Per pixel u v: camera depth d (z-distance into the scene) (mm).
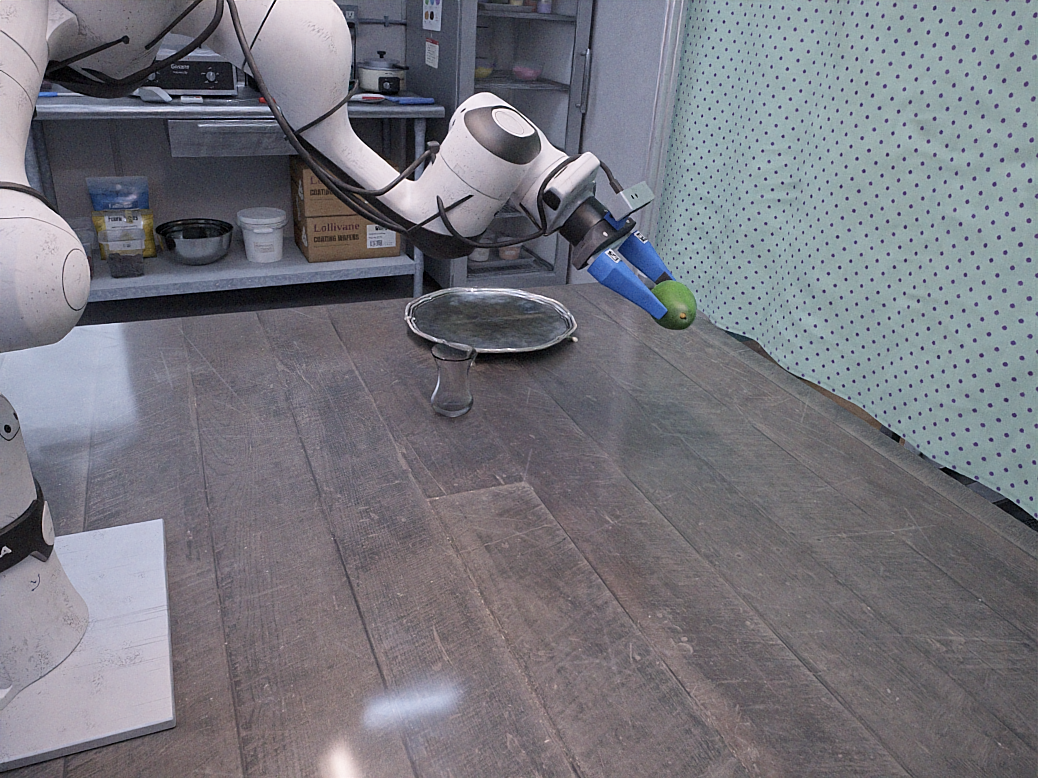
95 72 712
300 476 950
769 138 1316
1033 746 663
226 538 836
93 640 681
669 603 795
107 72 718
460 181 856
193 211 3410
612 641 743
